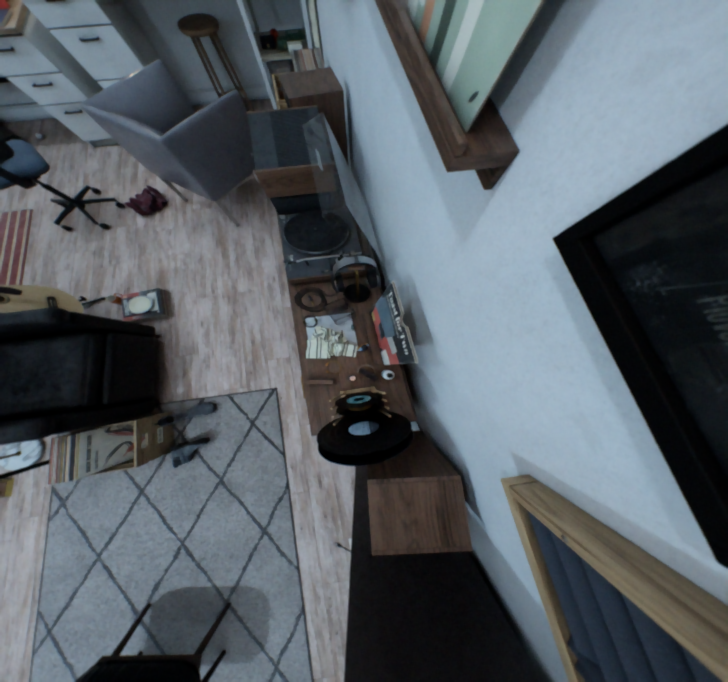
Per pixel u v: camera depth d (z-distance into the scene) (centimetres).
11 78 155.6
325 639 116.7
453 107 23.2
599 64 14.9
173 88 136.5
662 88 12.5
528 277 24.4
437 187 39.2
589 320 19.1
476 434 45.9
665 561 17.6
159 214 186.9
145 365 135.0
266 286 169.6
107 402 112.1
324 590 122.0
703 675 13.6
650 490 17.5
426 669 40.4
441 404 64.0
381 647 44.4
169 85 134.5
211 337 159.2
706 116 11.4
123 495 133.2
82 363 109.9
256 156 77.2
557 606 26.6
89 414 105.9
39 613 119.0
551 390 24.7
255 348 157.1
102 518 130.2
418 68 24.1
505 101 22.4
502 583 49.7
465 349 42.3
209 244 179.3
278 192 84.9
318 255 87.8
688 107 11.8
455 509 50.6
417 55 23.8
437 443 78.1
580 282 17.2
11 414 102.9
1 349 110.1
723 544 12.8
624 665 18.8
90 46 149.7
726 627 13.5
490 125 22.7
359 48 65.2
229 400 147.4
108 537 127.8
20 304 125.6
